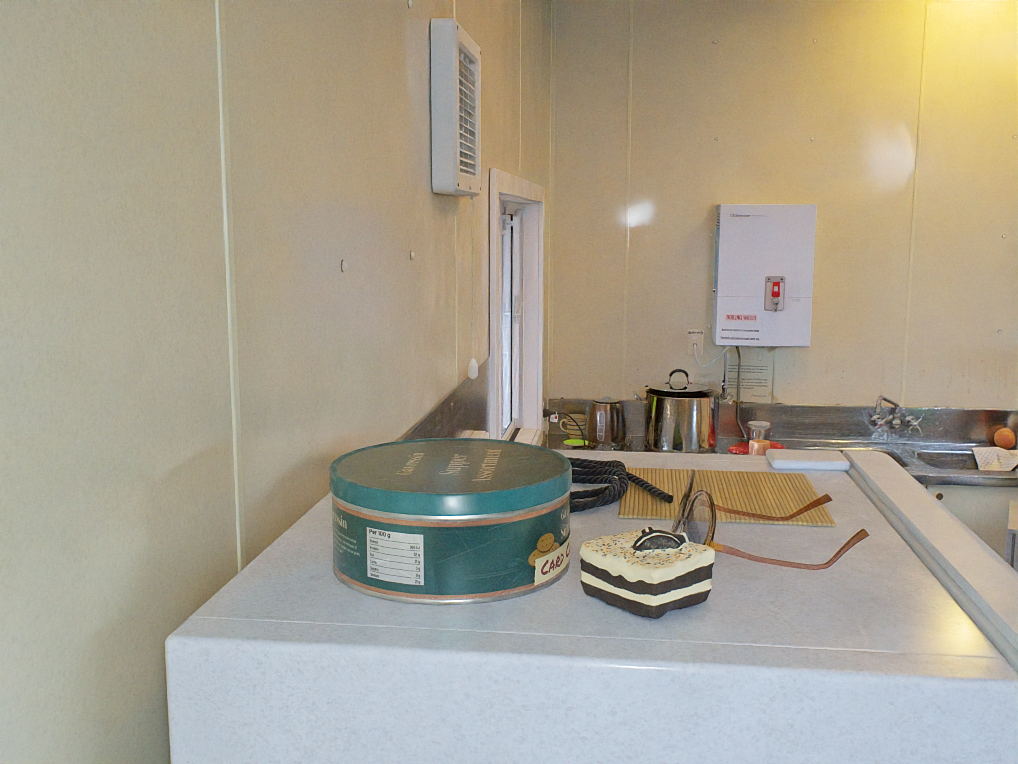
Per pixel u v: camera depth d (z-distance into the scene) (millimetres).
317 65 1172
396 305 1589
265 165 1013
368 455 868
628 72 4329
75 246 671
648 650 675
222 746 701
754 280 4204
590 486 1094
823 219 4329
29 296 621
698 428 4158
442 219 1956
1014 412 4344
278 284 1057
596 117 4375
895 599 769
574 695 665
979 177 4230
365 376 1412
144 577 776
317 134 1177
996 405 4361
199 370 867
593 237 4454
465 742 679
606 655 667
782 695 649
